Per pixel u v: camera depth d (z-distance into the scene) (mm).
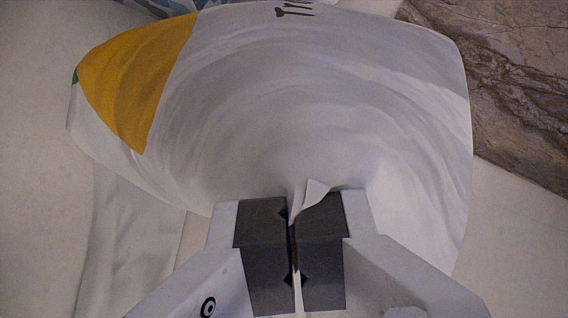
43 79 318
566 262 268
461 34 301
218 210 87
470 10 304
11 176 304
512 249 271
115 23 323
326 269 80
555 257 269
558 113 285
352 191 88
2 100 317
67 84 316
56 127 309
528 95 289
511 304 265
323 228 79
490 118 287
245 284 81
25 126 311
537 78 291
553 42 295
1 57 324
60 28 326
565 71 290
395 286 66
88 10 327
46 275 288
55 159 304
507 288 267
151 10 310
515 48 296
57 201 298
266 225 82
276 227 81
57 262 289
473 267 271
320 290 83
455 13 304
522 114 286
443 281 64
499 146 283
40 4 331
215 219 85
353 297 80
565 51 293
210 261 74
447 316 58
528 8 301
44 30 326
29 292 286
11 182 303
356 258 74
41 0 332
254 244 77
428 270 67
